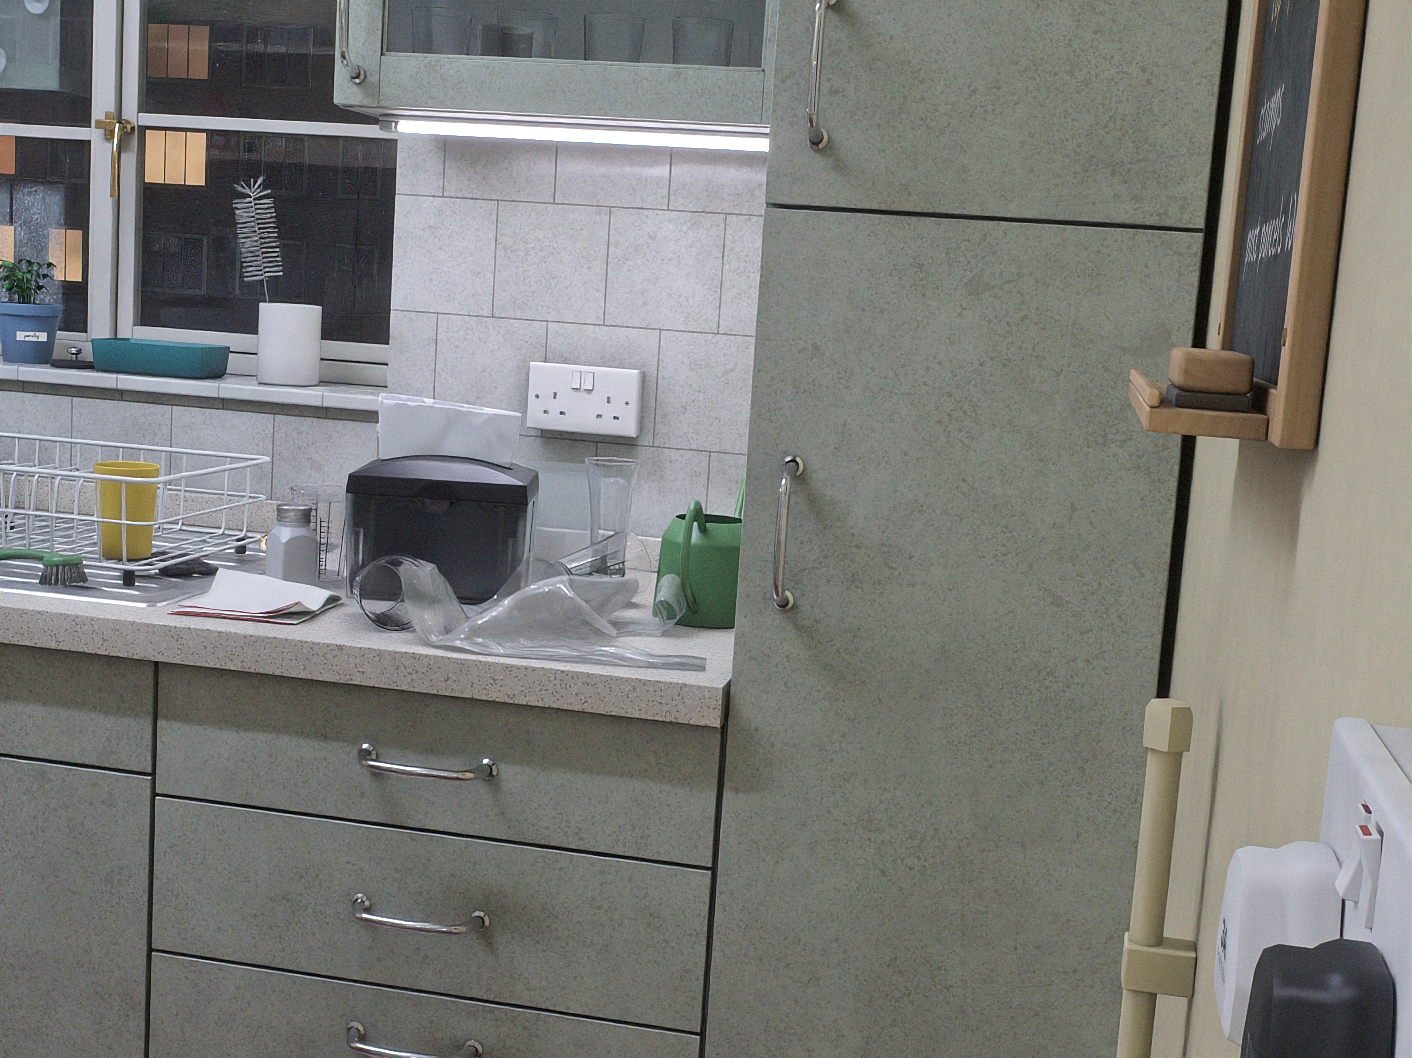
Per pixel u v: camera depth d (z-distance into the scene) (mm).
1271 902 428
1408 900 354
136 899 1845
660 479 2284
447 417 2008
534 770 1735
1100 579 1598
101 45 2562
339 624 1832
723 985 1720
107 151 2580
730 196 2221
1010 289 1584
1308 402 790
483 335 2310
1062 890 1640
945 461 1615
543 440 2311
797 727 1674
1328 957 370
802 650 1664
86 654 1822
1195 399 856
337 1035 1815
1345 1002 356
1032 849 1641
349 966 1802
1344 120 773
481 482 1950
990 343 1593
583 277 2273
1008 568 1614
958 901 1661
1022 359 1589
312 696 1775
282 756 1790
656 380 2269
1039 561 1608
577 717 1719
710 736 1693
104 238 2598
